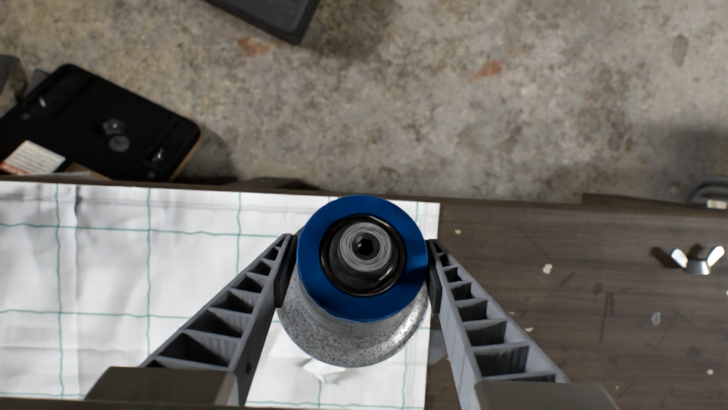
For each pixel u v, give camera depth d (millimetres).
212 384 79
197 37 1037
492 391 80
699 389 304
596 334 298
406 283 130
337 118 1065
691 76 1078
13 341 285
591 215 289
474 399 82
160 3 1026
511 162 1088
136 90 1045
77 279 283
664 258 294
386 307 127
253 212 281
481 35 1054
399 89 1062
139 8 1026
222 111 1056
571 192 1100
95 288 284
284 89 1055
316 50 1047
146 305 286
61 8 1021
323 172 1078
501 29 1054
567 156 1091
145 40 1034
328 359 152
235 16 1017
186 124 1021
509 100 1072
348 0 1037
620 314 297
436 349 295
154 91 1047
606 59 1068
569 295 294
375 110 1066
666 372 302
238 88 1052
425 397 299
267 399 295
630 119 1085
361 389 296
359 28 1045
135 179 929
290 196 281
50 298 284
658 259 294
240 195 280
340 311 125
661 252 293
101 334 287
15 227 278
